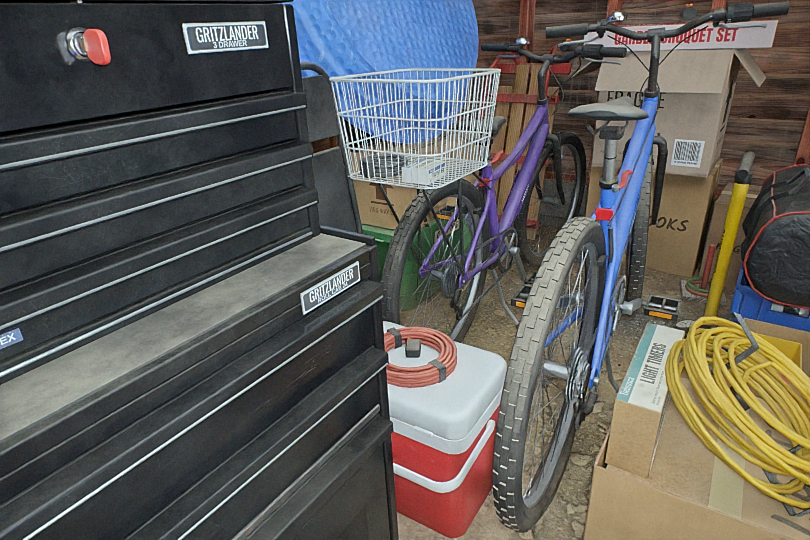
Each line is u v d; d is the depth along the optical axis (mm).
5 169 403
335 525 783
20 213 441
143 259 511
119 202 480
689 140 1977
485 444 1130
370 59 1675
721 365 884
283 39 625
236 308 564
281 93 631
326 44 1645
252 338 564
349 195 1661
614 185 1168
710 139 1937
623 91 2045
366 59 1663
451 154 2006
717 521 830
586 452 1346
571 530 1144
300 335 597
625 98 1141
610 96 2079
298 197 665
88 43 439
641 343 1072
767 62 2121
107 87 475
